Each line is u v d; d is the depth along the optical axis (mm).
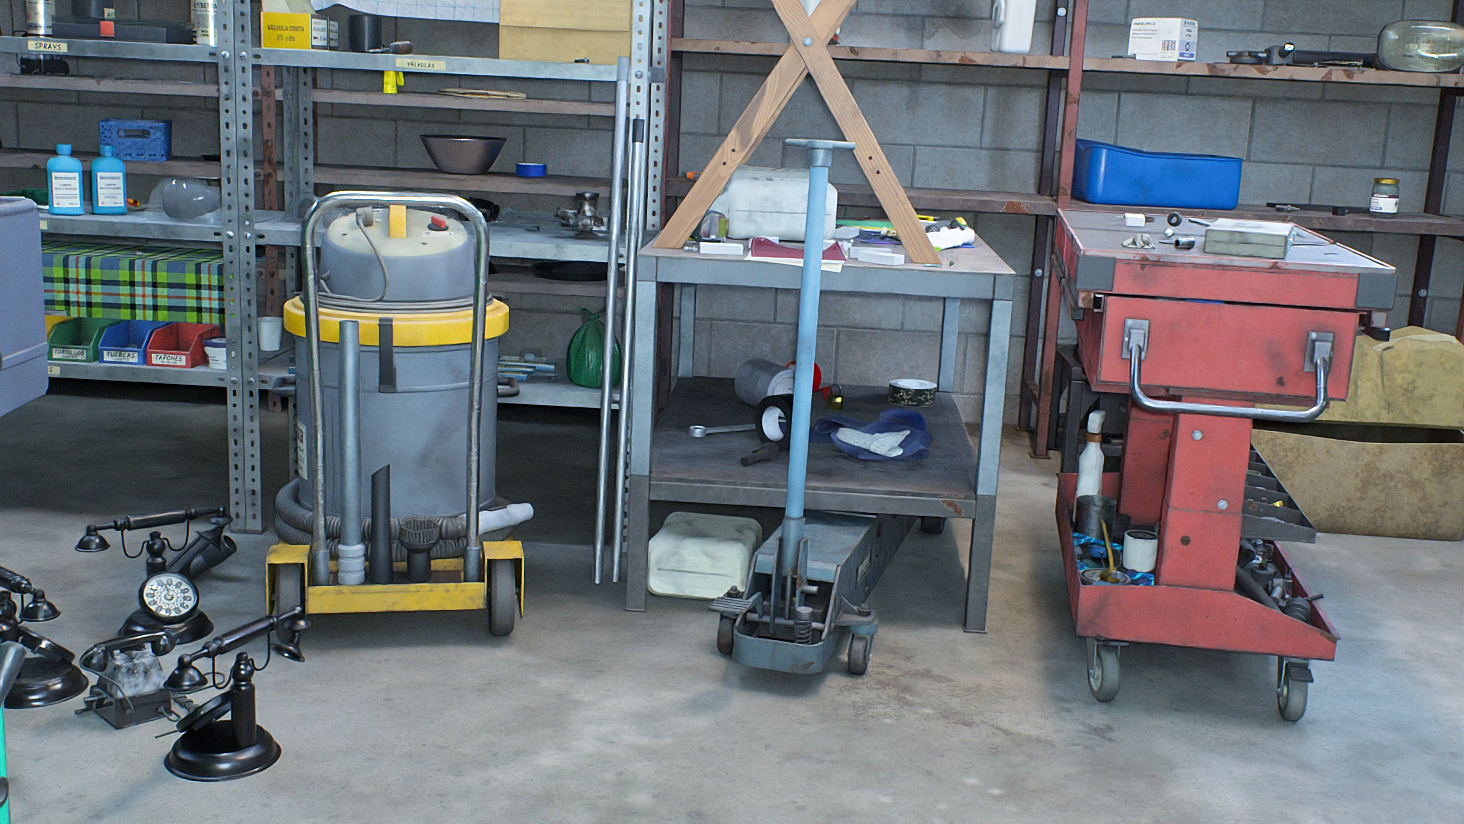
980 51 4750
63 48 3288
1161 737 2625
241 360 3414
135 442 4265
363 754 2418
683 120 4845
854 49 4365
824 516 3121
